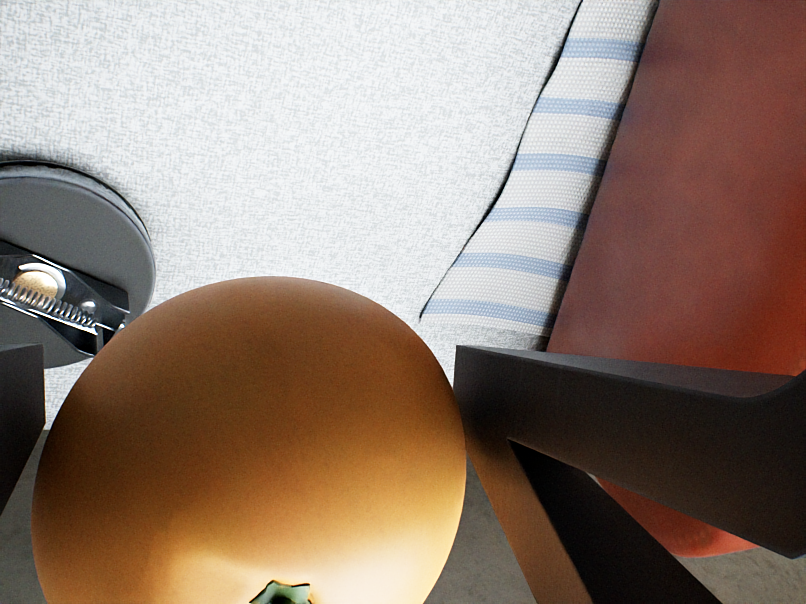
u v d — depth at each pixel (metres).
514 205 0.270
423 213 0.263
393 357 0.087
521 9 0.233
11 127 0.203
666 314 0.236
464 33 0.231
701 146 0.219
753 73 0.201
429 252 0.273
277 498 0.074
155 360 0.082
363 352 0.084
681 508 0.061
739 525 0.055
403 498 0.080
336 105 0.230
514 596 0.337
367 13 0.218
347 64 0.224
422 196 0.259
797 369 0.198
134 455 0.076
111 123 0.211
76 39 0.196
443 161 0.254
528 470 0.087
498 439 0.093
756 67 0.200
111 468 0.077
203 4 0.202
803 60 0.187
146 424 0.077
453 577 0.335
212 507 0.073
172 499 0.074
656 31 0.239
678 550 0.245
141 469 0.075
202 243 0.241
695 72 0.221
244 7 0.206
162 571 0.073
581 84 0.251
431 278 0.280
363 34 0.221
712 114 0.215
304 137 0.232
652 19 0.249
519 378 0.088
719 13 0.211
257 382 0.078
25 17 0.190
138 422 0.078
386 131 0.240
